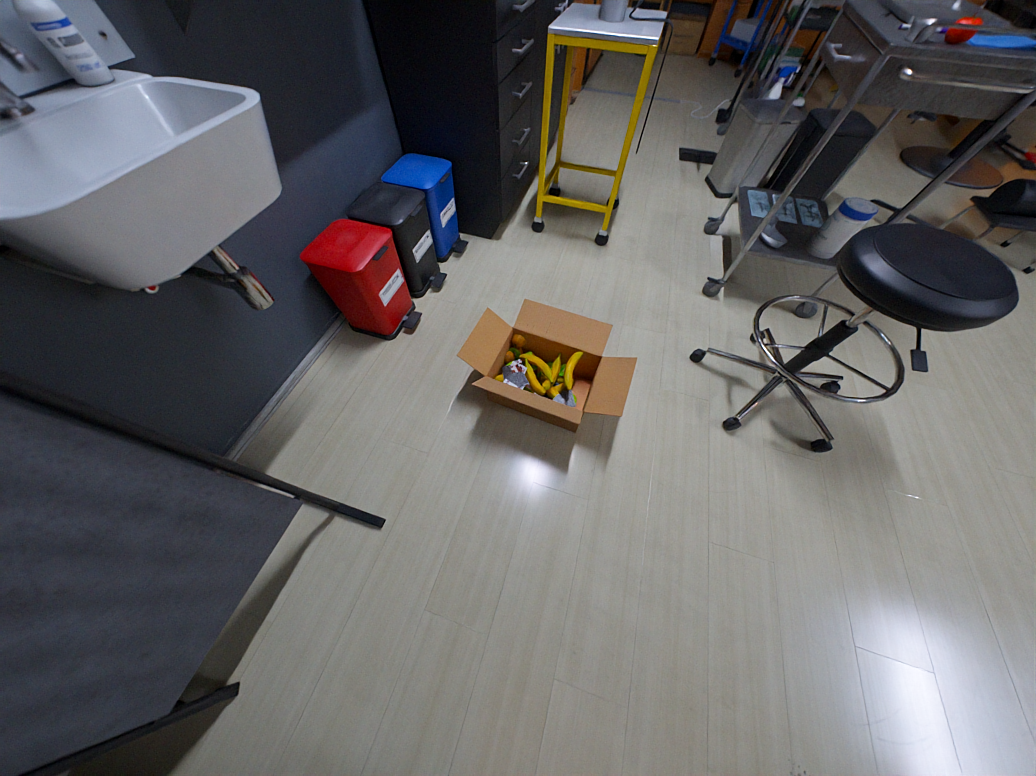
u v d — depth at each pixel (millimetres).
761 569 941
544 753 741
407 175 1320
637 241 1744
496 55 1104
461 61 1143
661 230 1800
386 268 1171
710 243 1745
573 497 1039
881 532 999
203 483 569
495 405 1209
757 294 1543
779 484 1071
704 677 815
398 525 988
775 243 1294
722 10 3080
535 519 1003
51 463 385
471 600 891
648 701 790
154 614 548
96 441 419
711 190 2016
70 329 666
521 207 1897
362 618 867
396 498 1029
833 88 2928
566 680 808
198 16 723
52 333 645
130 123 585
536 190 1996
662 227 1815
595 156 2237
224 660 817
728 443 1144
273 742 744
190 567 588
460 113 1280
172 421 888
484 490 1047
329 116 1093
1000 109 842
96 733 511
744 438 1155
